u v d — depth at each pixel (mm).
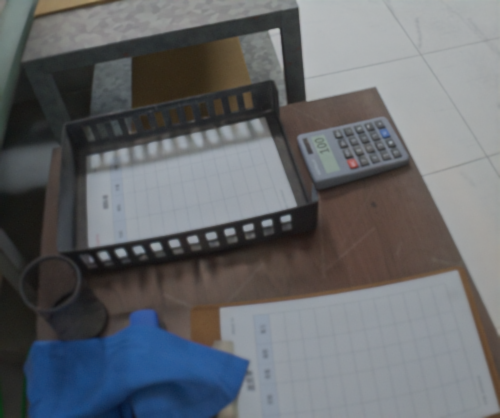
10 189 1496
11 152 1631
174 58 1340
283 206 724
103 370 508
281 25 946
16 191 1489
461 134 1796
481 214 1513
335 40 2313
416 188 730
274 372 525
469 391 469
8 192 1486
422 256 638
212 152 819
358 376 510
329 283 623
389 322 563
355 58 2201
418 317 563
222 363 530
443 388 479
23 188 1498
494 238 1433
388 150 778
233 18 920
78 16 981
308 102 901
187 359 512
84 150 844
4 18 1101
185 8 962
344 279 626
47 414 463
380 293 598
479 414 441
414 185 735
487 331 532
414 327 552
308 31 2386
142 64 1332
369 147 782
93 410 461
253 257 666
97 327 582
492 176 1626
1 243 755
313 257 658
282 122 868
